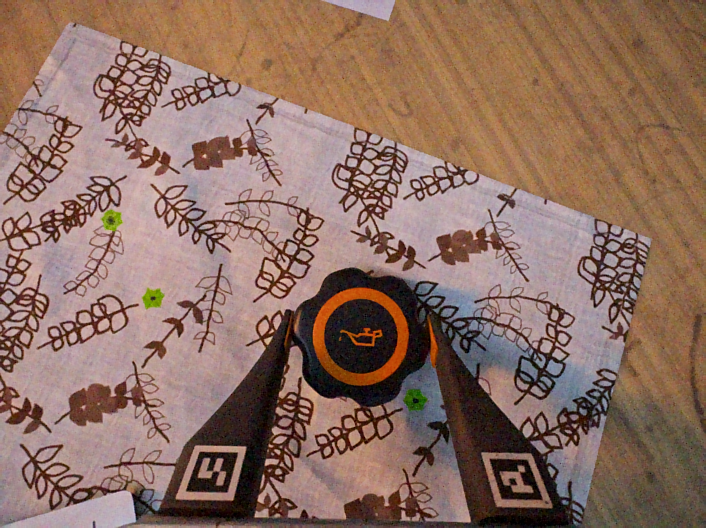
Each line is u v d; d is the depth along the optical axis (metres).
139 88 0.235
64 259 0.217
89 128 0.230
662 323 0.224
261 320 0.215
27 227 0.219
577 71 0.249
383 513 0.202
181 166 0.228
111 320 0.212
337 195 0.229
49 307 0.212
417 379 0.213
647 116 0.245
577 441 0.211
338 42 0.246
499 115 0.242
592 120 0.243
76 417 0.204
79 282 0.215
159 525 0.108
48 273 0.215
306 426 0.207
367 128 0.237
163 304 0.215
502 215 0.230
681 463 0.212
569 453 0.210
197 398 0.208
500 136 0.239
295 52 0.244
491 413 0.150
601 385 0.216
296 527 0.108
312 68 0.242
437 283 0.222
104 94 0.234
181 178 0.227
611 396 0.216
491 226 0.229
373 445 0.207
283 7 0.249
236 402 0.151
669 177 0.239
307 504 0.201
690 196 0.237
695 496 0.209
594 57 0.251
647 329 0.223
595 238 0.230
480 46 0.249
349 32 0.247
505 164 0.237
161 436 0.204
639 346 0.221
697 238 0.233
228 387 0.209
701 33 0.257
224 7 0.247
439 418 0.210
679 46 0.254
